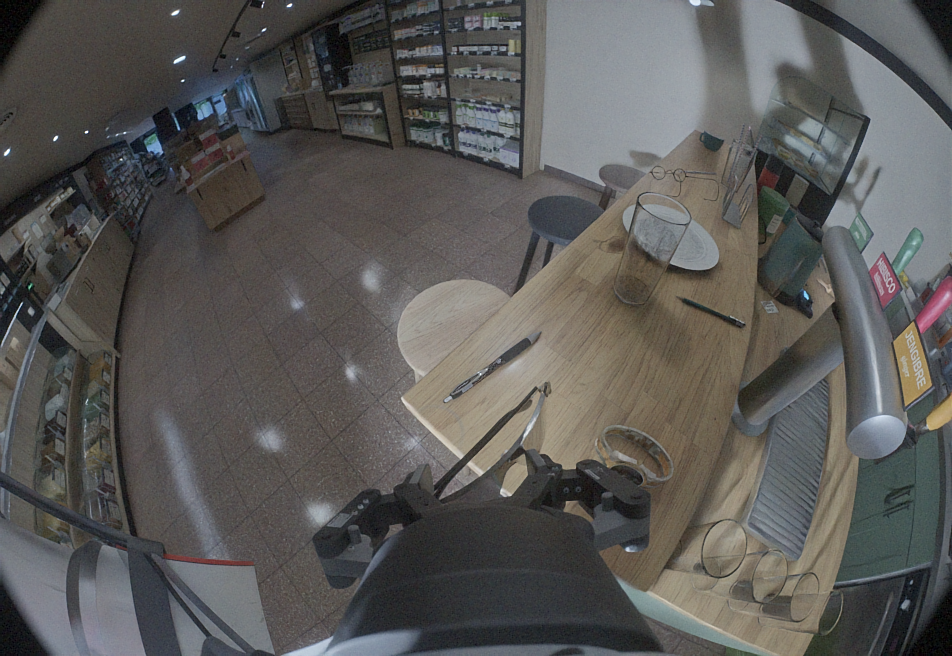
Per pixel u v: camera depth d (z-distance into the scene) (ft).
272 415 4.548
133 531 2.520
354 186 9.523
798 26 1.568
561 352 1.161
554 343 1.188
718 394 0.987
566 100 7.134
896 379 0.291
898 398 0.259
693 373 1.057
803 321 1.736
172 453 3.872
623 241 1.571
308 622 2.489
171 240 9.529
